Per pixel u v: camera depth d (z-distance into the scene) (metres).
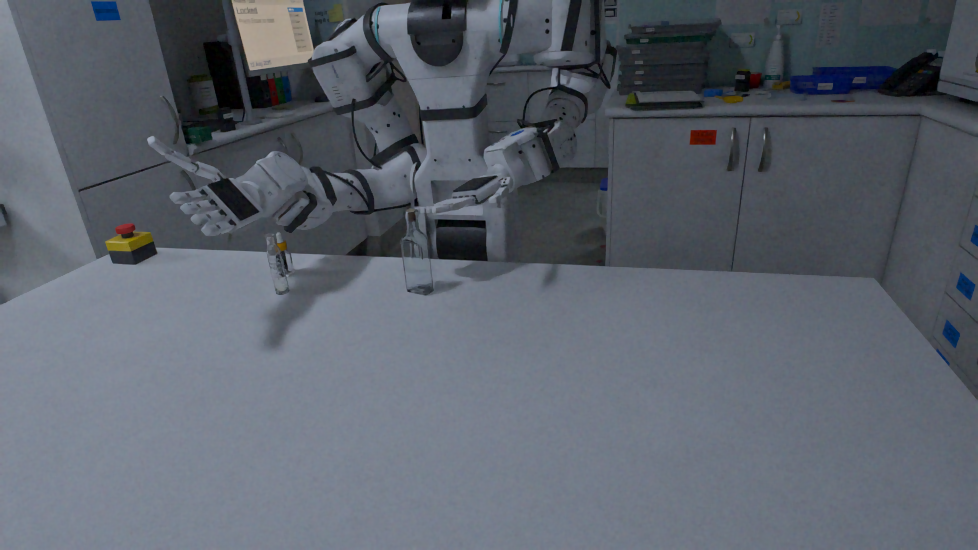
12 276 1.712
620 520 0.529
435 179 1.192
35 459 0.657
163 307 1.028
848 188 1.911
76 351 0.895
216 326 0.945
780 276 0.983
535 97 4.216
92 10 1.514
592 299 0.949
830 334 0.800
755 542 0.496
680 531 0.513
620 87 2.375
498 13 0.994
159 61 1.744
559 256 3.084
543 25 1.011
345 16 2.702
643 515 0.533
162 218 1.796
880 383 0.690
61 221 1.554
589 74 1.261
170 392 0.772
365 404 0.721
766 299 0.909
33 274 1.681
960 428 0.606
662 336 0.826
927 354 0.738
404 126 1.238
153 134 1.741
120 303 1.056
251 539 0.535
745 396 0.686
